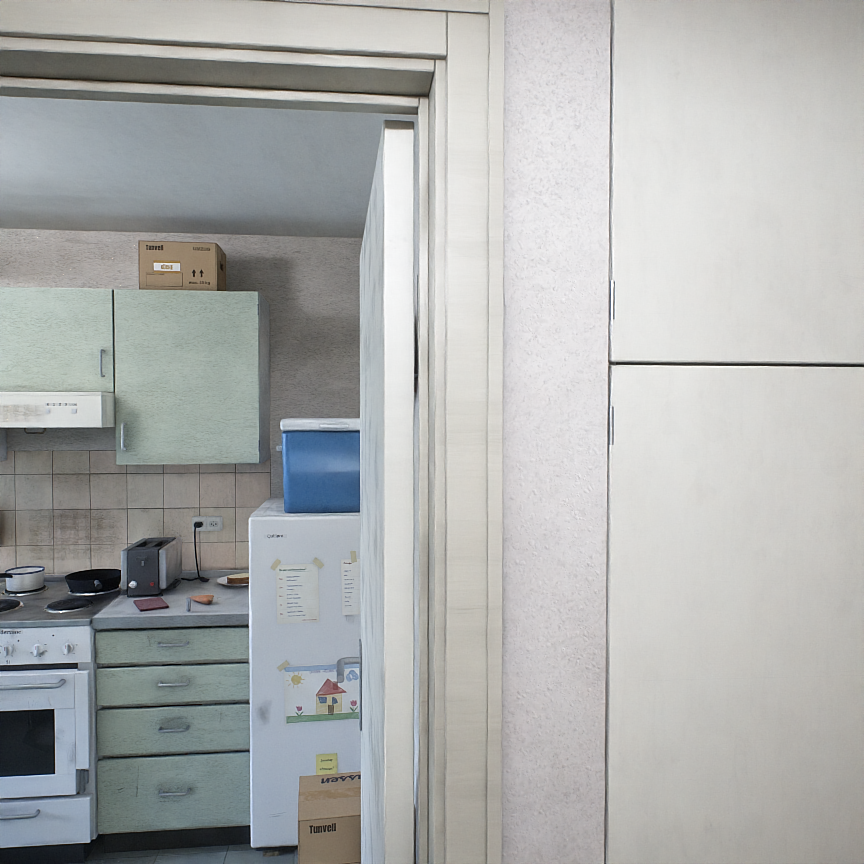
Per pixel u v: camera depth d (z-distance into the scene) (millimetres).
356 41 766
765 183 834
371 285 1197
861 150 846
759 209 834
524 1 796
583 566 821
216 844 2672
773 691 853
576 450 817
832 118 841
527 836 823
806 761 860
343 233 3094
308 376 3167
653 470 829
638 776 838
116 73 794
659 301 825
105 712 2549
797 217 840
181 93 820
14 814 2477
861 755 867
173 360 2772
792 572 851
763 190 834
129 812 2567
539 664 819
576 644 823
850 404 853
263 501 3155
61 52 748
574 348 813
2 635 2474
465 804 802
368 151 2123
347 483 2612
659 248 823
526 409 809
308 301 3158
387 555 925
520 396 808
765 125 832
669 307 826
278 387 3154
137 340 2756
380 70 787
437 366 797
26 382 2717
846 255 847
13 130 1967
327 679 2555
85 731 2489
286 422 2572
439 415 799
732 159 829
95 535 3083
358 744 2576
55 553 3068
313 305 3161
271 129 1959
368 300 1298
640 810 839
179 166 2254
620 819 837
